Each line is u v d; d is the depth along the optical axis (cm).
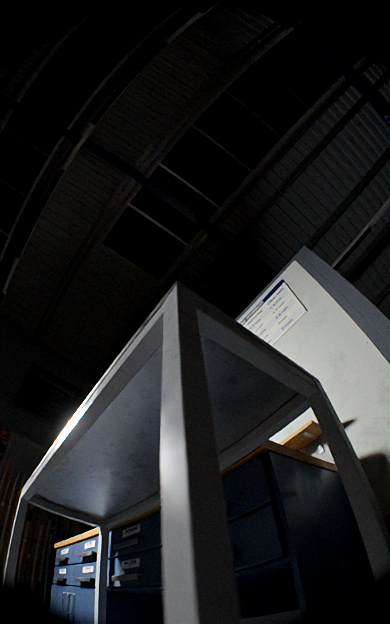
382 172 505.2
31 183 500.9
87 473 75.6
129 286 656.8
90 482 78.9
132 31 344.0
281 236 597.0
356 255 608.4
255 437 64.3
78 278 643.0
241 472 68.2
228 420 64.2
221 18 349.1
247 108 451.4
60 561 118.6
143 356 48.8
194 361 31.8
